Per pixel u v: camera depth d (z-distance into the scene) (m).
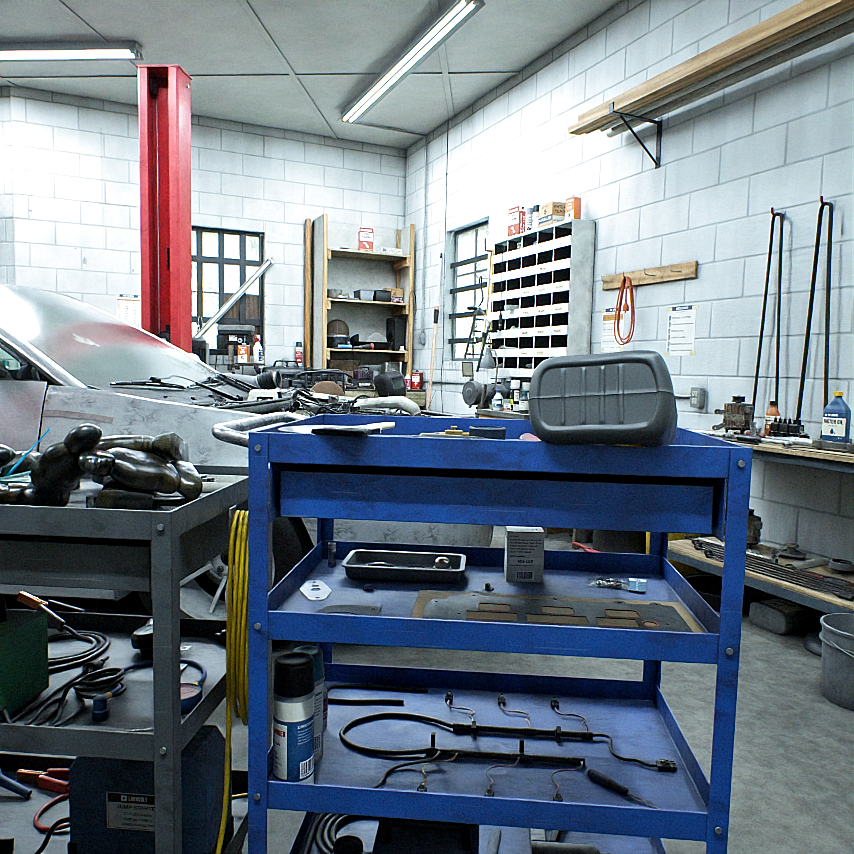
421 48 5.119
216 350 7.077
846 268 3.181
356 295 7.290
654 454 1.015
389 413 3.757
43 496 1.209
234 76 5.780
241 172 6.947
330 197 7.333
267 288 7.151
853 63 3.137
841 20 2.968
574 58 4.945
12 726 1.114
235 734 2.105
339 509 1.078
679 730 1.302
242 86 6.012
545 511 1.052
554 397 1.022
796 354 3.415
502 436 1.377
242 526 1.292
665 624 1.171
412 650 2.765
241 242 7.077
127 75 5.838
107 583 1.098
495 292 5.645
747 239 3.661
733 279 3.745
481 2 4.424
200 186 6.803
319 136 7.230
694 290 3.990
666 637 1.036
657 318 4.257
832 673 2.393
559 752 1.290
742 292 3.696
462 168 6.472
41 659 1.291
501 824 1.082
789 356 3.450
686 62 3.542
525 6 4.585
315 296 7.225
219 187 6.875
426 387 7.254
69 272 6.410
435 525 2.591
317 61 5.485
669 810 1.058
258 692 1.093
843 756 2.062
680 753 1.291
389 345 7.418
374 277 7.589
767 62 3.373
